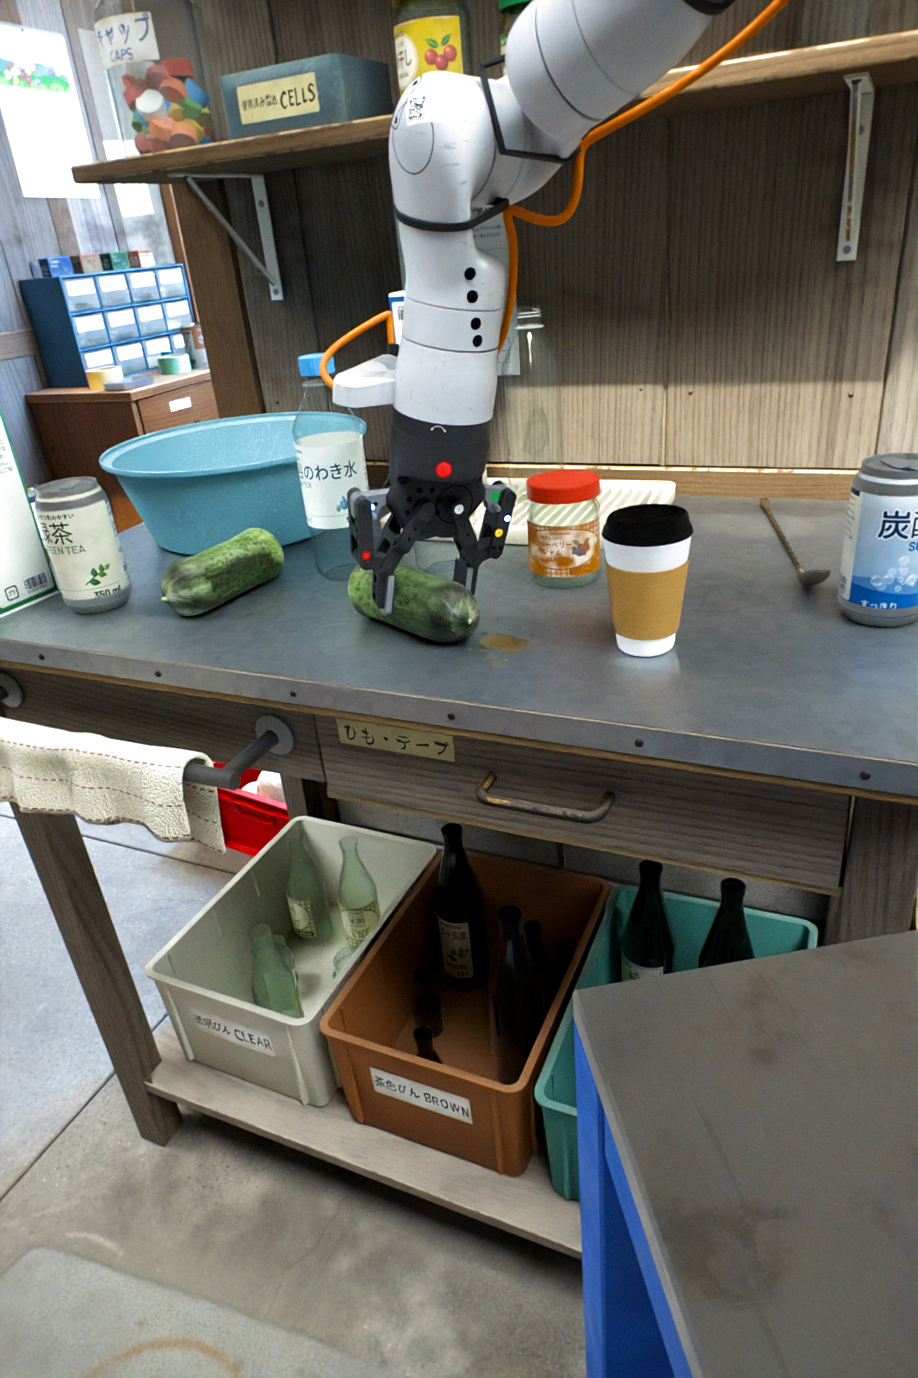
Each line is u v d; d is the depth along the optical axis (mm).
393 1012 1213
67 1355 1035
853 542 675
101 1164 1252
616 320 1003
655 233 947
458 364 608
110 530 849
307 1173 1214
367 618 798
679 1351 261
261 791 1863
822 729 566
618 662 676
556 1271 1072
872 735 555
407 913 1224
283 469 943
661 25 438
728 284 942
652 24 438
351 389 629
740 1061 312
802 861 619
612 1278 380
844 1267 249
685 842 652
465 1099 996
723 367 981
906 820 570
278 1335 1035
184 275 2962
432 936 1307
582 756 654
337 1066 1080
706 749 575
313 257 1116
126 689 836
